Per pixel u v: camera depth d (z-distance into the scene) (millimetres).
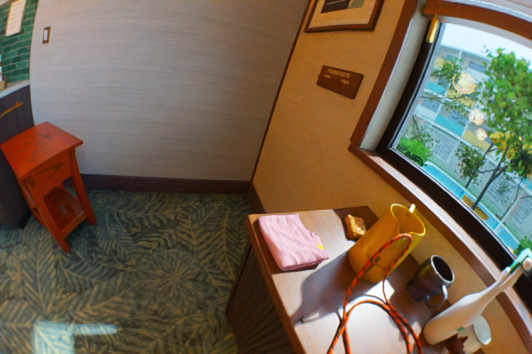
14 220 390
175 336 603
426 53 464
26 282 296
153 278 807
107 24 582
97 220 909
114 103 878
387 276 333
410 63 511
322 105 862
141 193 1277
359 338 223
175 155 1266
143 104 973
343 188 732
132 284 721
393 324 249
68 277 525
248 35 975
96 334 405
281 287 286
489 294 148
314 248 357
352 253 375
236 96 1194
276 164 1266
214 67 1026
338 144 766
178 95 1040
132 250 882
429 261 301
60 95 639
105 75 754
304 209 961
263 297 382
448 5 283
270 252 344
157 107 1025
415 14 391
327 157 825
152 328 586
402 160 595
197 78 1027
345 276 337
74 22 444
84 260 662
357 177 670
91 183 1053
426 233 418
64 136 589
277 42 1061
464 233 339
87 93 748
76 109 755
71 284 510
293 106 1100
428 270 288
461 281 293
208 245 1135
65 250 609
